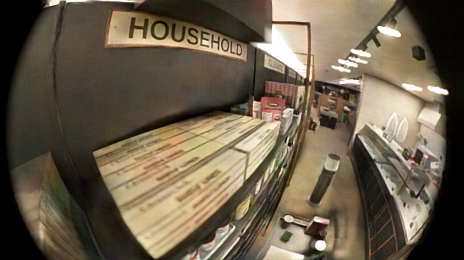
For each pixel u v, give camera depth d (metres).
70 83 0.227
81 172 0.301
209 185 0.265
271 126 0.597
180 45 0.519
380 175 1.430
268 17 0.722
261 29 0.677
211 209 0.294
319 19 1.069
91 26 0.212
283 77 2.055
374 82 2.583
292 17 1.246
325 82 12.874
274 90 1.338
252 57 1.082
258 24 0.635
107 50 0.298
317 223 0.764
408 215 0.441
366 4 0.398
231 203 0.344
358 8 0.516
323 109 6.182
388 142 1.666
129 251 0.172
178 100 0.618
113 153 0.317
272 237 0.864
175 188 0.245
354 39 1.157
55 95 0.186
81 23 0.177
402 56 0.668
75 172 0.273
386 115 2.546
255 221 0.807
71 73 0.220
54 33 0.108
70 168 0.257
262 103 0.691
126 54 0.360
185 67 0.595
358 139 3.038
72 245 0.089
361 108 3.103
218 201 0.312
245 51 0.949
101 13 0.216
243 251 1.031
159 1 0.285
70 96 0.238
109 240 0.176
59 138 0.219
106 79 0.331
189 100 0.673
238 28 0.604
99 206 0.249
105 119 0.364
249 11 0.534
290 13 1.154
